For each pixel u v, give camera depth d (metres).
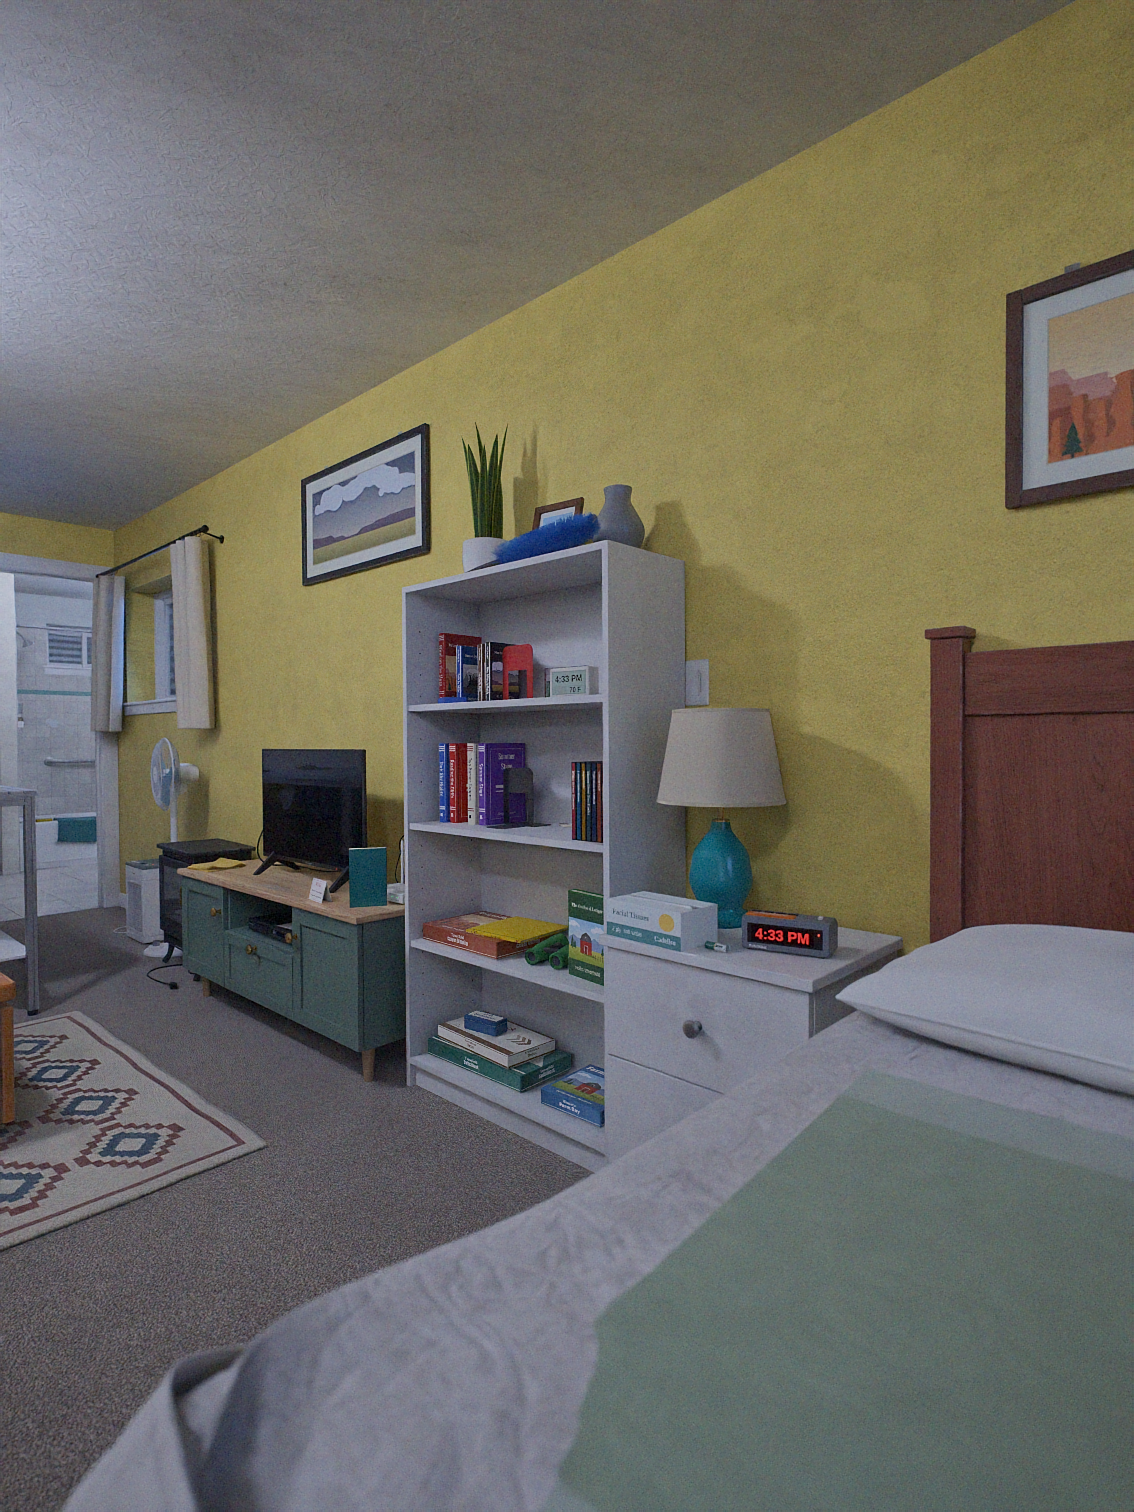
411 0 1.422
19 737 6.991
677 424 2.040
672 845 1.990
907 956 1.175
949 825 1.535
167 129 1.718
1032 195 1.482
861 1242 0.664
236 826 3.850
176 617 3.951
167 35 1.489
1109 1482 0.449
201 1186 1.839
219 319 2.492
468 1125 2.123
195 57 1.538
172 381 2.918
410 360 2.768
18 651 6.980
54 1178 1.868
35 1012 3.004
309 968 2.517
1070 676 1.401
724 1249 0.652
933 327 1.607
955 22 1.472
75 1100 2.274
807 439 1.797
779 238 1.835
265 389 2.989
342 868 2.741
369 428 3.004
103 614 4.701
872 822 1.710
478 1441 0.466
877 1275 0.623
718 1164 0.773
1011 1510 0.433
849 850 1.746
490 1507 0.432
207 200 1.944
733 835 1.747
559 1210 0.697
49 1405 1.234
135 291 2.334
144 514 4.614
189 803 4.237
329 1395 0.493
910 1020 1.075
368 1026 2.337
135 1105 2.240
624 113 1.681
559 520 1.942
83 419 3.257
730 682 1.945
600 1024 2.218
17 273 2.242
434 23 1.468
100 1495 0.395
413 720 2.361
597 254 2.169
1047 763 1.438
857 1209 0.710
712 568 1.975
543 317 2.363
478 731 2.544
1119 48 1.387
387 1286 0.578
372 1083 2.387
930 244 1.608
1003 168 1.515
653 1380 0.521
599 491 2.224
